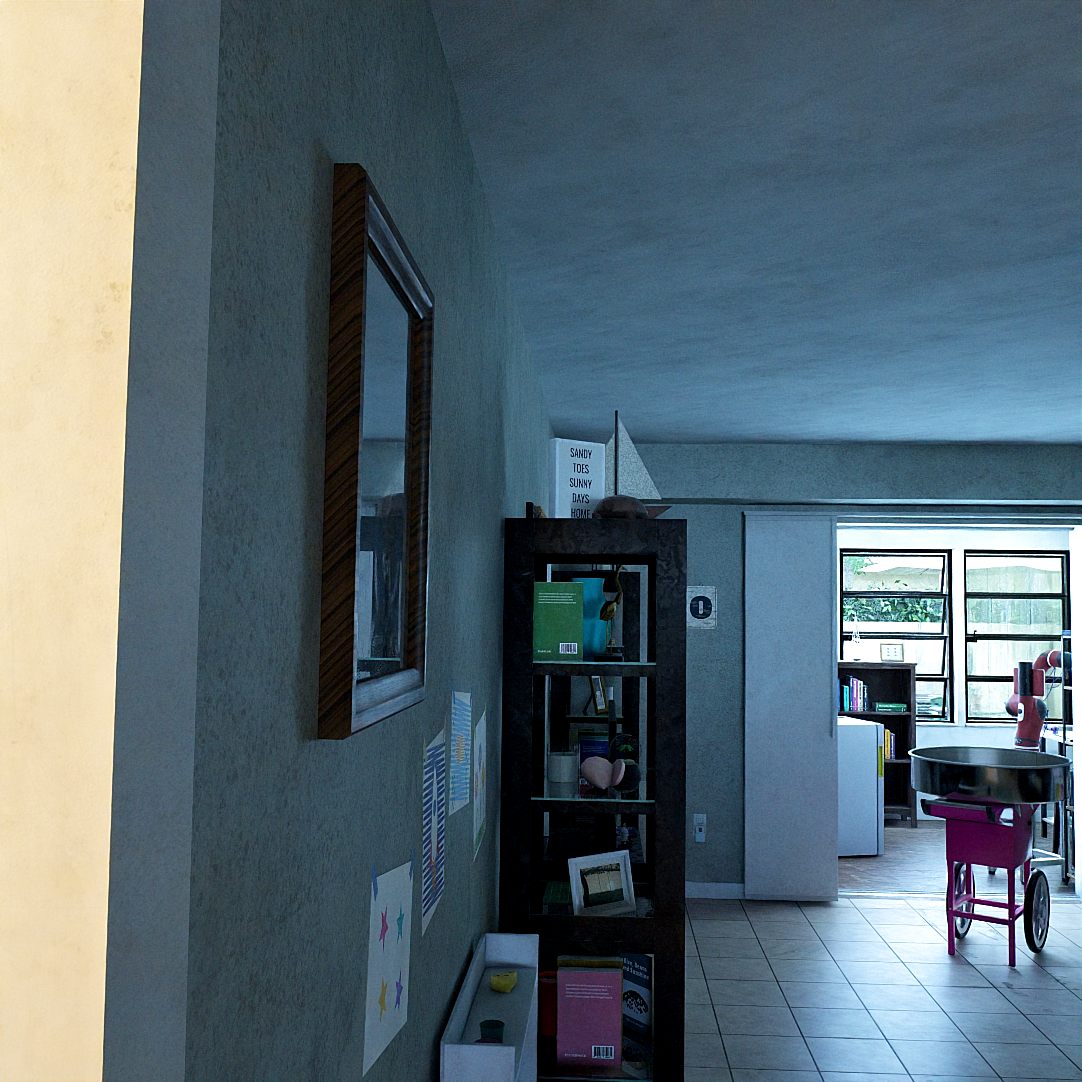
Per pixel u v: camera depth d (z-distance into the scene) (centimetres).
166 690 67.0
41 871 59.5
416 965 157.5
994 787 475.7
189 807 70.8
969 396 443.9
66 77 62.6
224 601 77.0
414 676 139.5
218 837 76.2
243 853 81.5
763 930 535.0
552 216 248.3
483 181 228.5
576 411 489.3
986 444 566.4
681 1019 262.8
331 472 103.9
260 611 85.1
